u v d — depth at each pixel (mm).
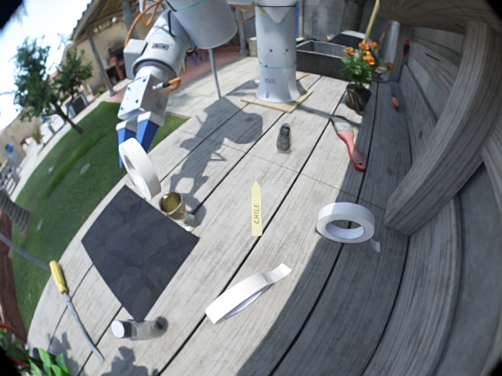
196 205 375
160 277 286
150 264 301
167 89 278
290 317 238
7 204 942
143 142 243
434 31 244
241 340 221
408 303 182
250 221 345
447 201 185
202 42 282
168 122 2220
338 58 646
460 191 173
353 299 241
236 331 230
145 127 237
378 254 279
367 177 384
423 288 167
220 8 217
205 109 617
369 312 222
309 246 306
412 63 550
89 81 4029
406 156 418
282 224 336
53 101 1696
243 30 3645
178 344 214
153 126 249
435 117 312
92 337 191
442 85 221
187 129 549
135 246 323
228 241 324
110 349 186
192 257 309
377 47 368
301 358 195
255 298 243
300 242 312
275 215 349
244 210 360
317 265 285
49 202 1604
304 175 403
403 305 192
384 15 458
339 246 300
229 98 652
